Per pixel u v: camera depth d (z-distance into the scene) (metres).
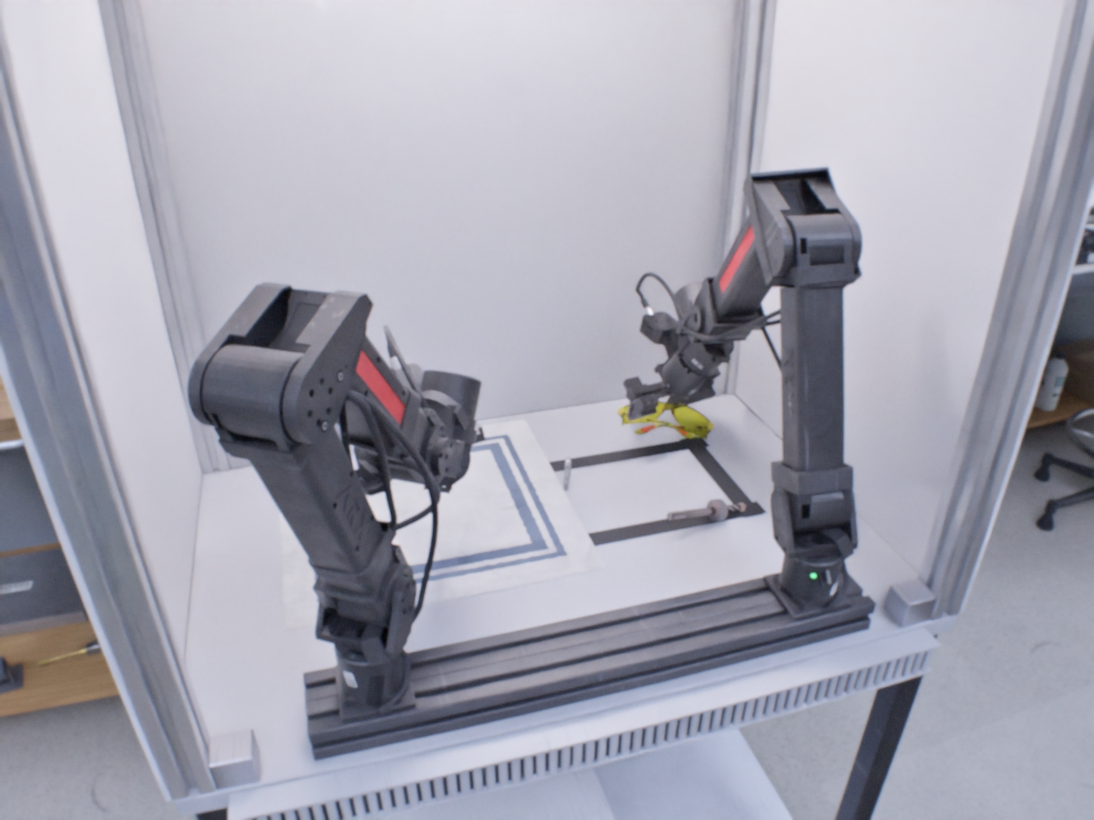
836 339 0.811
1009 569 2.257
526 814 1.142
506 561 1.015
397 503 1.122
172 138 0.999
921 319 0.918
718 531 1.065
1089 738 1.742
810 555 0.848
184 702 0.670
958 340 0.866
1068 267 0.714
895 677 0.892
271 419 0.521
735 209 1.222
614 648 0.834
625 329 1.315
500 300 1.231
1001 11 0.734
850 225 0.796
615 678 0.830
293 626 0.917
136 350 0.875
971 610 2.119
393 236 1.139
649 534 1.061
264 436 0.539
